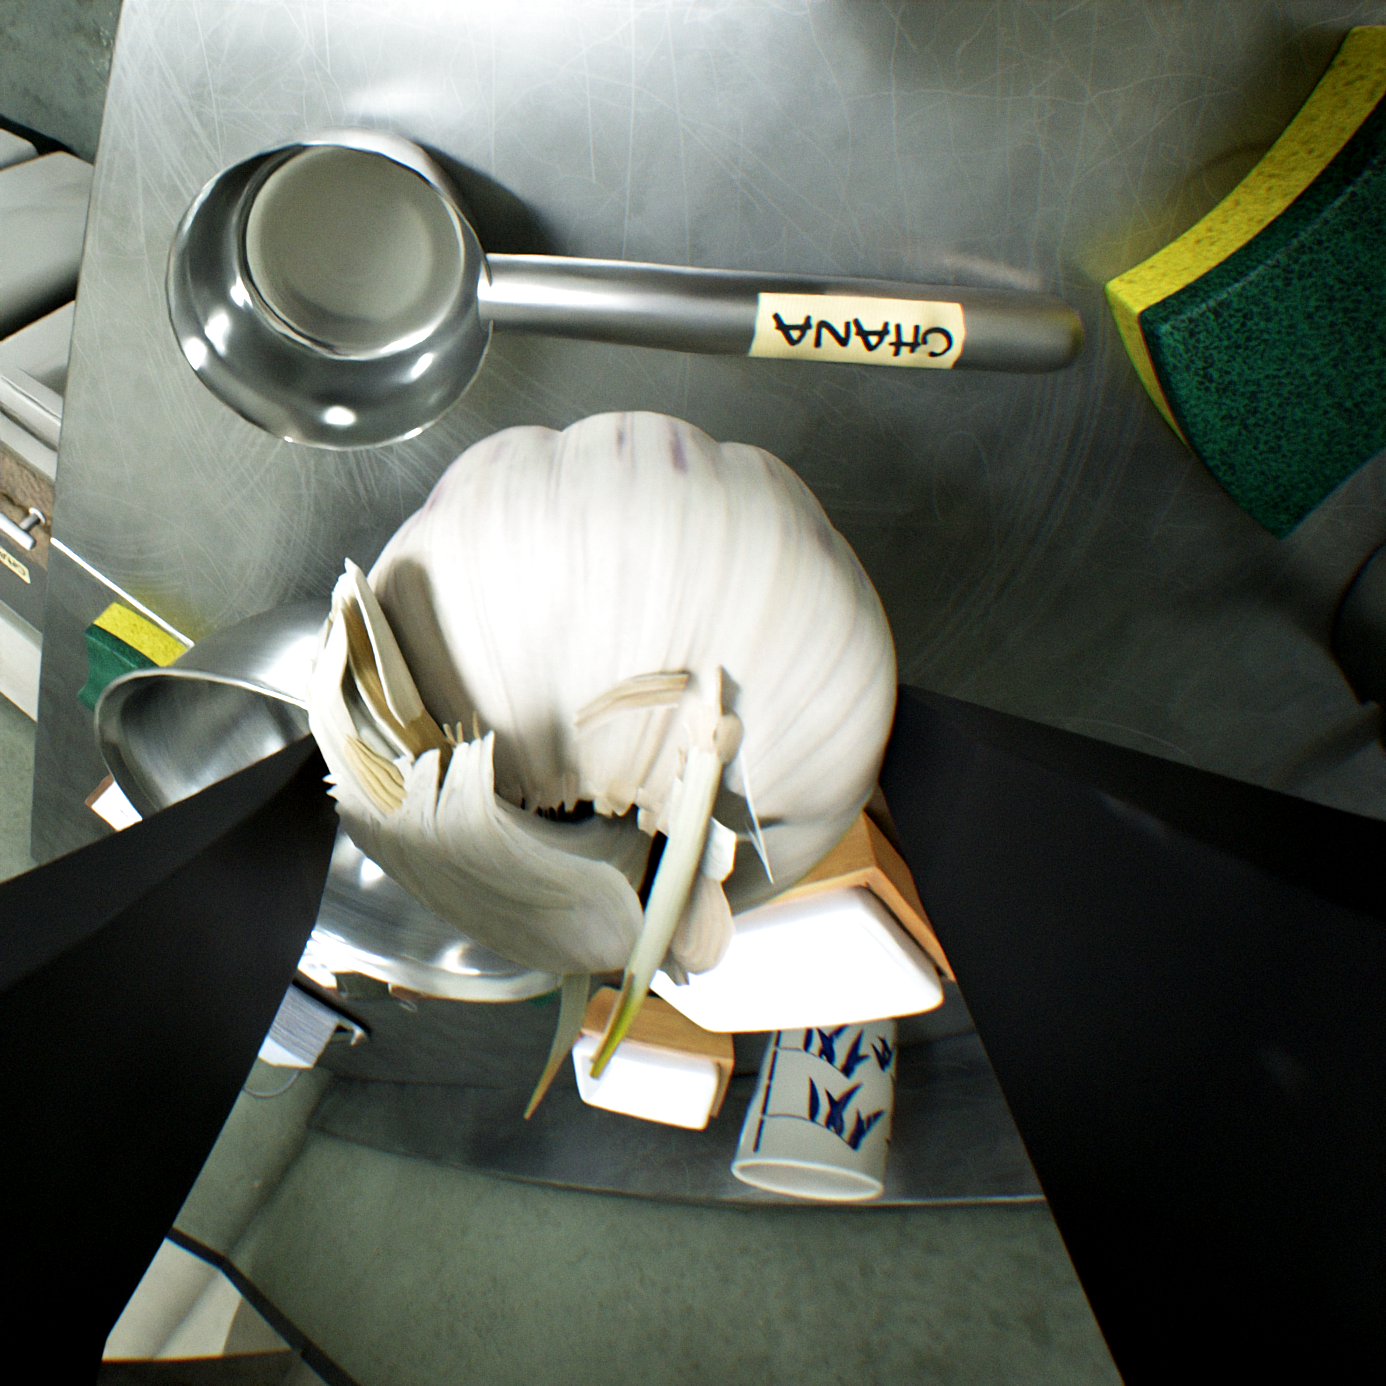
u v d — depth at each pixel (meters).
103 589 0.388
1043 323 0.086
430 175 0.140
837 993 0.176
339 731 0.053
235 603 0.325
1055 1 0.064
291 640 0.227
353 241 0.189
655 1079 0.313
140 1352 0.536
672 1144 0.304
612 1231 0.294
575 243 0.161
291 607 0.260
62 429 0.329
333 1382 0.333
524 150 0.156
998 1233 0.101
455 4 0.145
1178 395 0.064
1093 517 0.099
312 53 0.172
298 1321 0.443
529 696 0.052
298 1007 0.640
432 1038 0.533
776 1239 0.194
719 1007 0.220
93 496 0.344
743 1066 0.298
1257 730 0.071
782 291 0.112
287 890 0.056
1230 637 0.075
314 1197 0.641
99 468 0.329
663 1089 0.306
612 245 0.155
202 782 0.330
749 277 0.117
